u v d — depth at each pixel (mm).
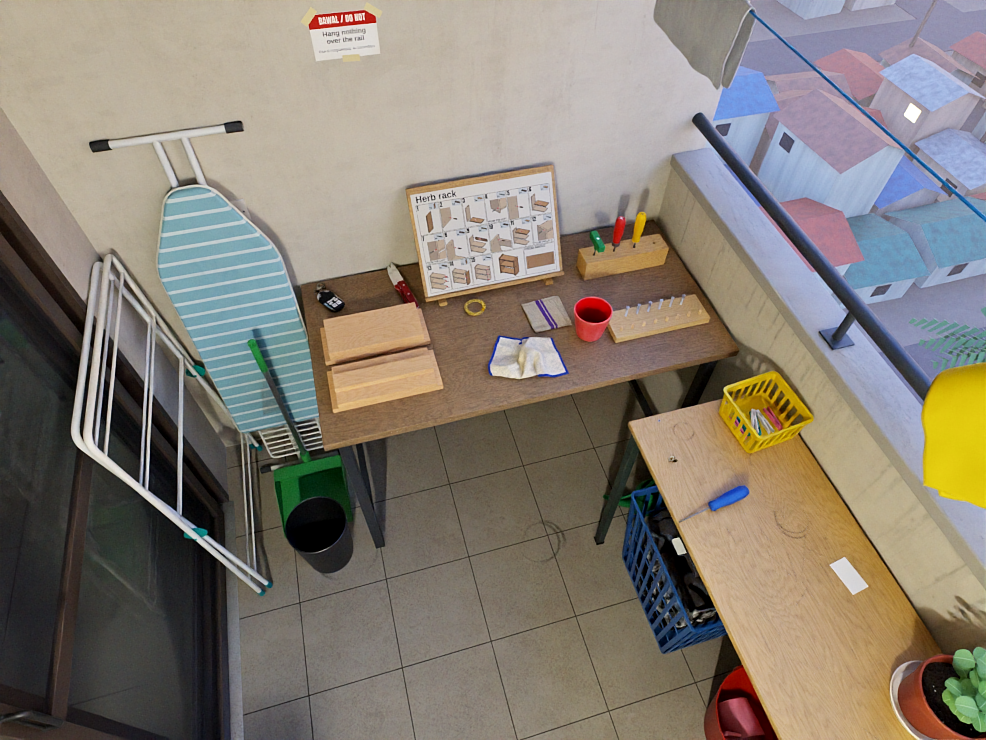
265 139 1578
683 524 1505
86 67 1345
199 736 1711
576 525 2347
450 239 1852
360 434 1643
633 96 1776
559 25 1558
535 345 1802
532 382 1749
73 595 1244
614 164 1948
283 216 1766
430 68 1552
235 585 2199
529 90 1673
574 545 2301
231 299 1812
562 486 2442
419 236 1827
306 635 2105
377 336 1780
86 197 1567
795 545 1477
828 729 1251
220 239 1671
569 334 1855
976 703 1131
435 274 1880
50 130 1423
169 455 1921
